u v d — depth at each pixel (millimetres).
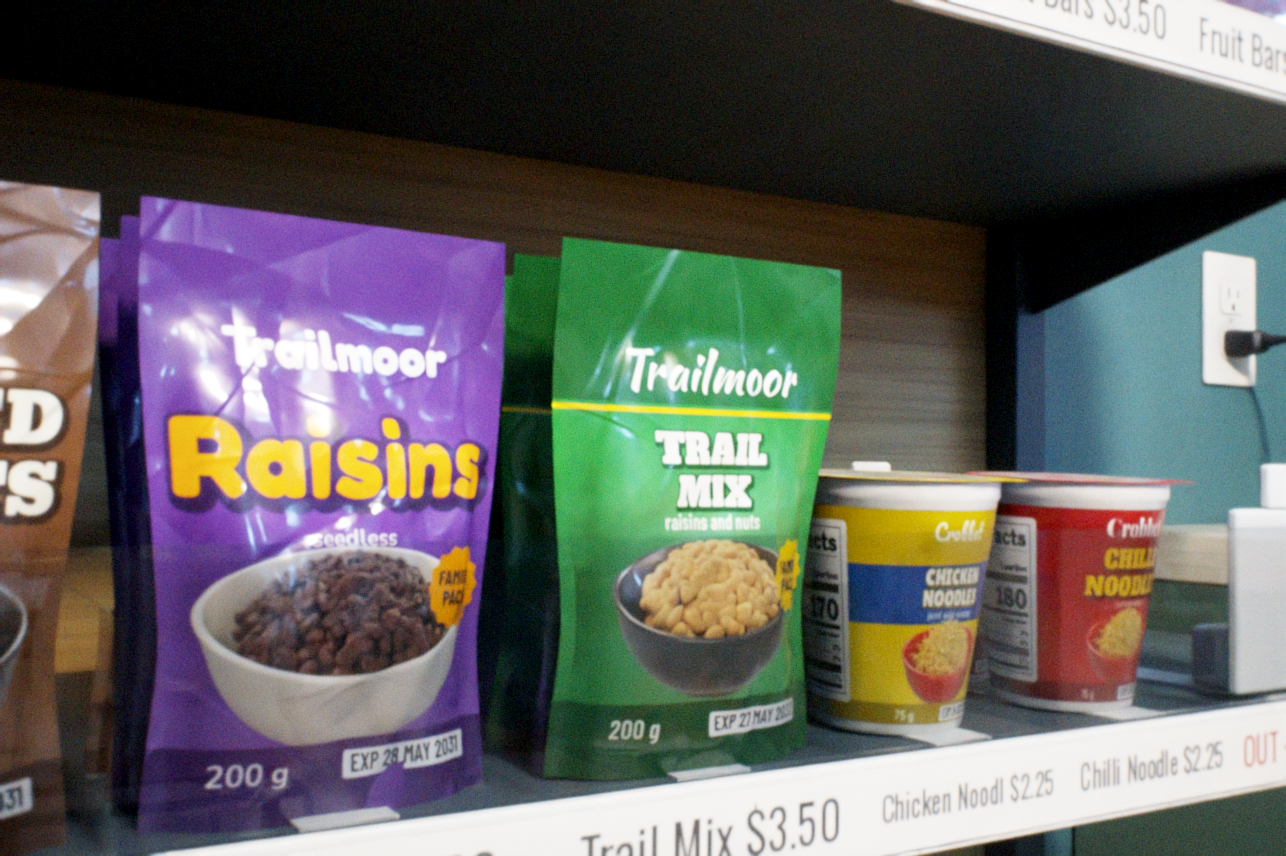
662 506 411
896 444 891
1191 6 534
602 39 541
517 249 744
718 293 427
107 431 406
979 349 934
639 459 408
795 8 503
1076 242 890
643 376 411
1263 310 1170
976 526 481
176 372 346
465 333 400
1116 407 1063
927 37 534
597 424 407
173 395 345
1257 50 557
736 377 428
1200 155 722
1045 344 1021
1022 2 482
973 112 643
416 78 598
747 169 768
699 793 401
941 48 548
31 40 551
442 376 391
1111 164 745
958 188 812
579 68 581
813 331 448
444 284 396
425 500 379
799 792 419
